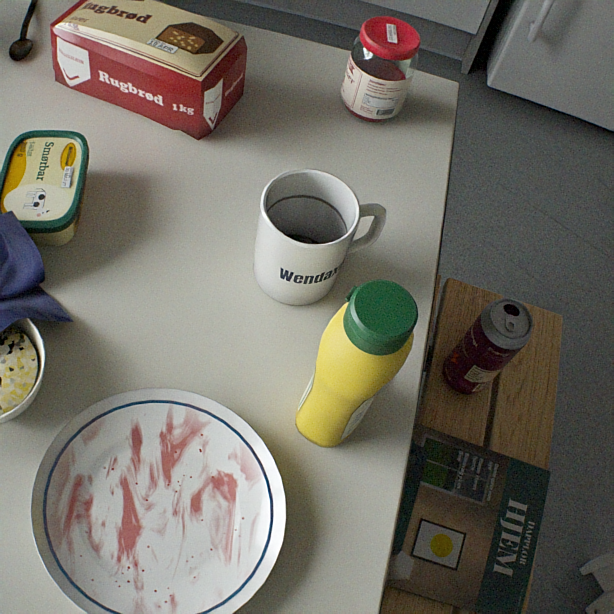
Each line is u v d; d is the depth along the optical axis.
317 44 0.777
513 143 1.813
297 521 0.504
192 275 0.596
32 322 0.506
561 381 1.459
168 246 0.607
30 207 0.557
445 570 0.774
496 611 0.755
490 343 0.775
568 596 1.218
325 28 1.942
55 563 0.446
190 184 0.645
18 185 0.566
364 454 0.538
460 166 1.733
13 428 0.505
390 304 0.408
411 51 0.636
